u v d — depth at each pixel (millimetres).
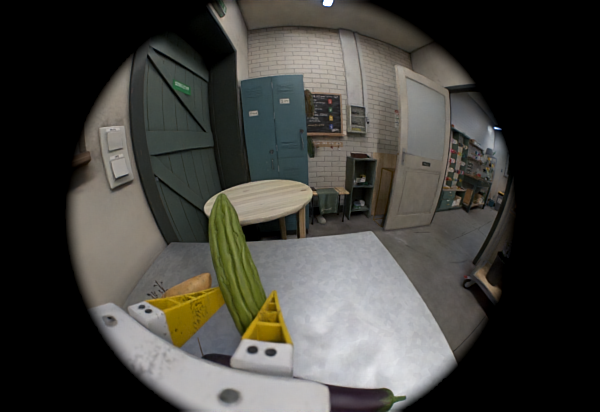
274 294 105
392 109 1489
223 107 989
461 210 1891
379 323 147
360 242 321
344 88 1402
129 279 186
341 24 767
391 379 69
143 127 222
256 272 113
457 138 1405
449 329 419
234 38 639
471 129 1333
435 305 652
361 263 262
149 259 271
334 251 304
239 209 786
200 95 798
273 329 55
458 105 1160
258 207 791
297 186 1103
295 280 243
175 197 686
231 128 1090
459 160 1729
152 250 289
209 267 273
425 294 779
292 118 1157
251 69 1246
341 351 124
